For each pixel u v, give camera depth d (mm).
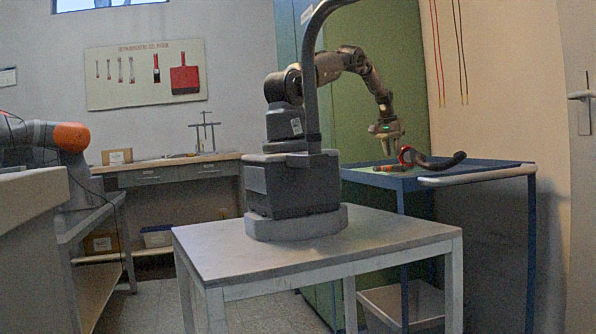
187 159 3361
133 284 3095
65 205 2196
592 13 906
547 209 1336
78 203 2204
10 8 3430
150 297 3034
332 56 1150
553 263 1319
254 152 4096
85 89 3676
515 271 1511
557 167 1278
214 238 1051
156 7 3789
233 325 2486
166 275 3559
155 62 3776
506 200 1539
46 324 338
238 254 886
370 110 1930
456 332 942
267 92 1035
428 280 2006
